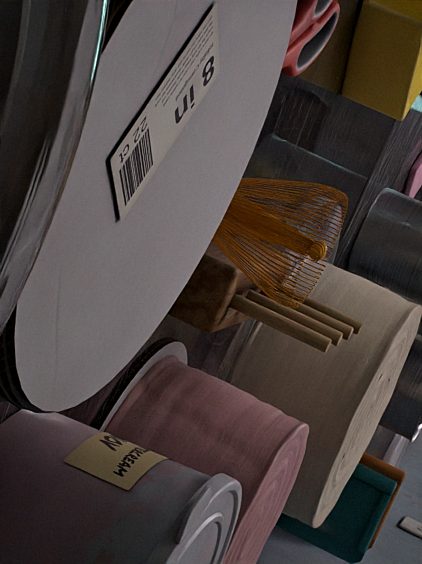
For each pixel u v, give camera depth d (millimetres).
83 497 636
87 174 415
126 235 474
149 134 447
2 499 635
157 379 861
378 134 1259
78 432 679
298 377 1047
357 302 1082
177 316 823
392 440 1596
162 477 657
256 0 494
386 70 1002
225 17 470
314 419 1041
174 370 877
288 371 1049
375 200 1397
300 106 945
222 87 501
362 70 1015
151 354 862
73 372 486
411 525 1946
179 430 834
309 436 1044
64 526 626
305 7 818
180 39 439
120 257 478
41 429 671
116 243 468
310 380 1045
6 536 626
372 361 1047
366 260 1397
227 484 665
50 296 432
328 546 1428
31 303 419
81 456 657
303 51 874
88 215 431
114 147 426
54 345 455
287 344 1055
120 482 645
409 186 1538
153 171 467
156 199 487
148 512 633
